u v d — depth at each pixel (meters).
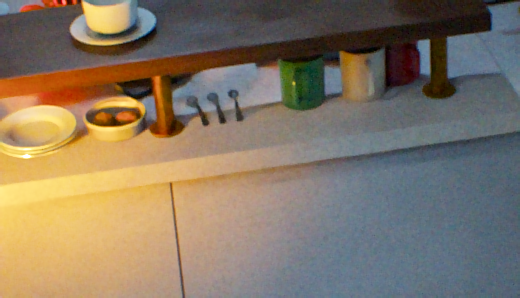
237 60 2.512
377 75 2.715
